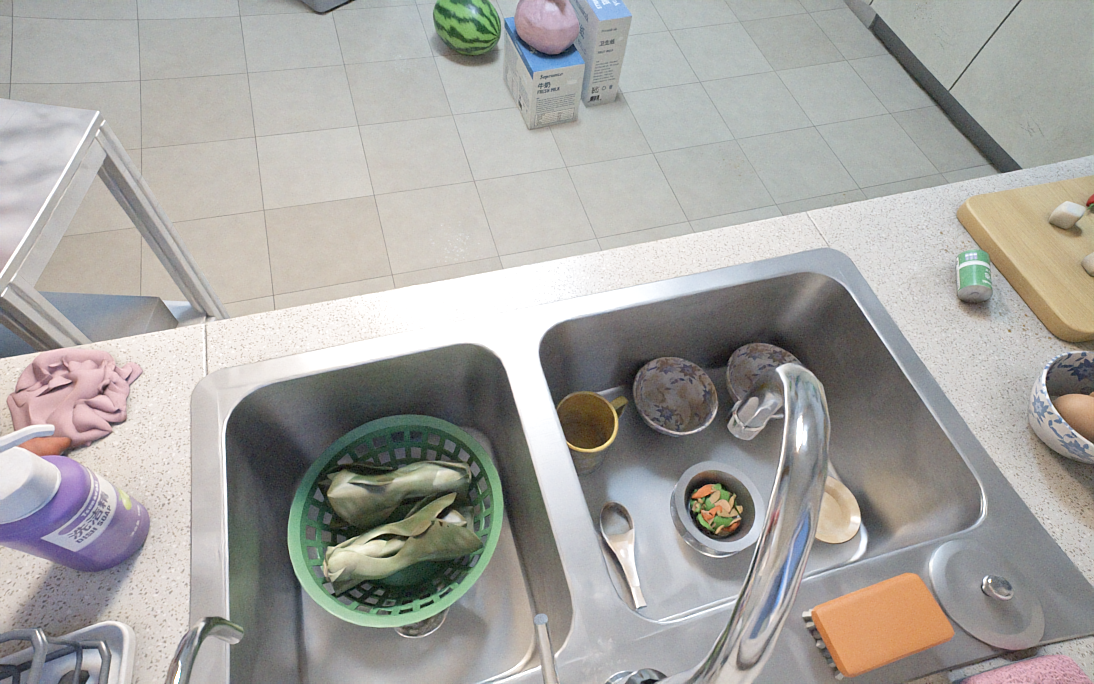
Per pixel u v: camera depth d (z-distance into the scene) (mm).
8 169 988
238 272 1733
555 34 1934
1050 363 699
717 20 2559
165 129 1982
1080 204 894
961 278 812
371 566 692
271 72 2163
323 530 751
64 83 2038
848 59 2491
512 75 2160
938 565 631
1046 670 573
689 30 2509
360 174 1961
